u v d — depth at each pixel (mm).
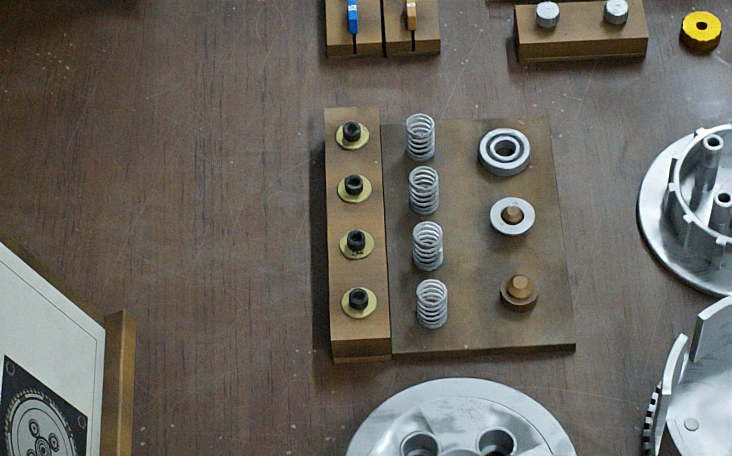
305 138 961
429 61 991
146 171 952
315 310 894
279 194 939
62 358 812
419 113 969
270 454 846
